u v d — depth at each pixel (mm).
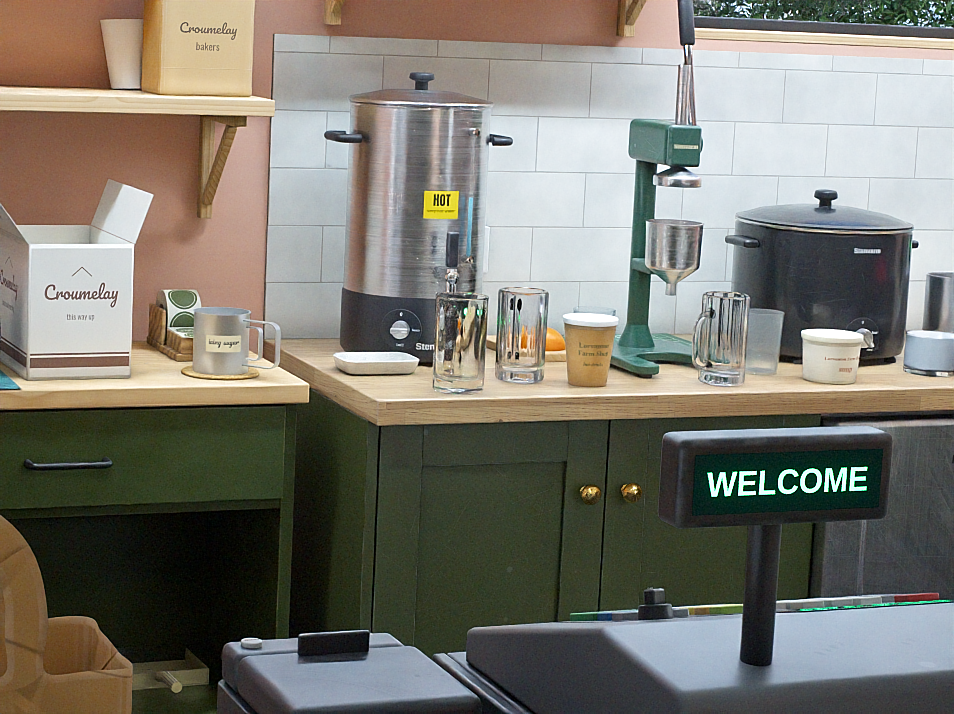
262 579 3847
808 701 1544
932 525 4008
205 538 4147
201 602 4164
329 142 4119
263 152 4086
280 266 4122
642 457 3823
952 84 4573
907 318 4621
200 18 3811
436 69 4171
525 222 4283
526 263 4297
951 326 4262
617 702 1597
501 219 4264
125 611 4114
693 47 4362
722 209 4429
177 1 3791
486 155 3948
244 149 4073
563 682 1680
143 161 4010
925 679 1580
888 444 1573
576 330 3783
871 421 3935
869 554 3970
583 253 4336
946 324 4264
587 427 3777
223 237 4084
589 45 4283
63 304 3612
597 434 3786
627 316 4116
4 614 1346
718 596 3929
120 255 3636
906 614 1701
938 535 4016
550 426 3753
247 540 3923
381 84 4137
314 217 4131
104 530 4076
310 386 3895
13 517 3593
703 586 3915
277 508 3765
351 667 1726
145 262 4040
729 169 4421
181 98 3759
